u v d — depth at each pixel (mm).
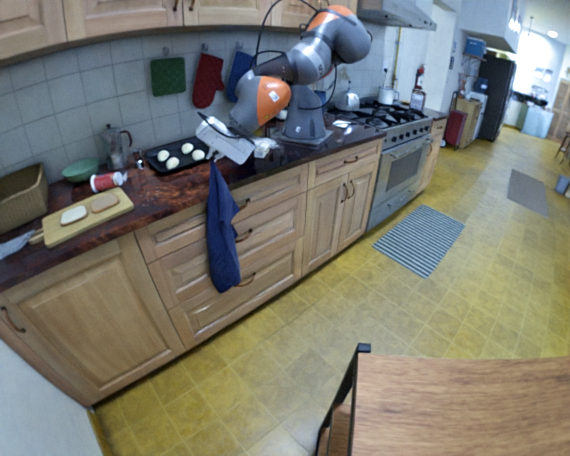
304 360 1334
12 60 571
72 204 848
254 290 1412
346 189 1544
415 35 2455
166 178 1010
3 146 766
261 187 1119
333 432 659
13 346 596
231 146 870
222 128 802
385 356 527
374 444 379
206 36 1195
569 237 2233
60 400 735
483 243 2147
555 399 380
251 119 797
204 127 781
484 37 3260
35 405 553
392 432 394
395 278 1824
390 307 1620
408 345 1392
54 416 622
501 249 2077
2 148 765
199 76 1247
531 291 1657
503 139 5360
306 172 1273
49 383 730
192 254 1020
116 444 872
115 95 1042
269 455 934
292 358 1343
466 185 3091
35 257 611
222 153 881
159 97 1197
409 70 2672
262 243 1299
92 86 949
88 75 914
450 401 430
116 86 1026
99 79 957
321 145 1327
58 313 699
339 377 1254
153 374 1200
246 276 1312
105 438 873
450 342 1386
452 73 3606
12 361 563
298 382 1232
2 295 537
